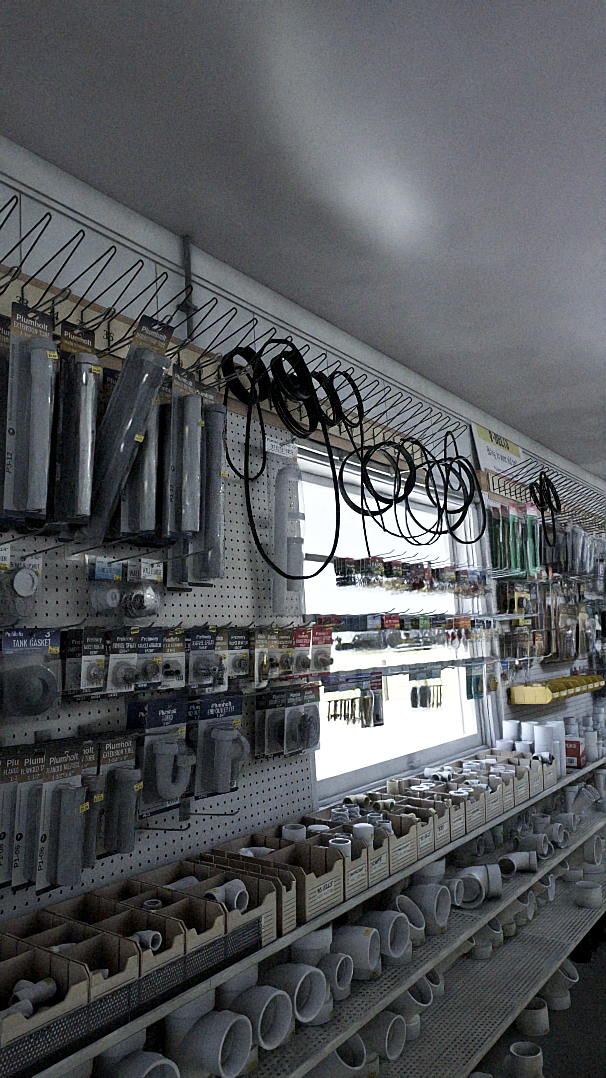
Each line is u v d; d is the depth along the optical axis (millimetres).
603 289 2563
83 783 1372
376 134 1722
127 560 1723
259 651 1882
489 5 1394
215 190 1888
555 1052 2821
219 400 2073
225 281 2221
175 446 1696
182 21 1385
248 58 1480
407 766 2787
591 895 3163
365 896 1798
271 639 1972
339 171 1845
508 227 2143
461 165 1853
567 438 4438
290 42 1448
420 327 2772
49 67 1471
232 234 2088
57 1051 1108
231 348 2223
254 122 1658
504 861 2751
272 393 2187
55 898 1457
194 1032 1409
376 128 1702
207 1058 1372
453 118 1686
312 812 2153
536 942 2829
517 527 3558
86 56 1450
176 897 1496
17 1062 1057
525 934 2902
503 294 2552
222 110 1616
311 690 2153
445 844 2194
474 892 2493
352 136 1723
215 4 1354
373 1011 1748
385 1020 1969
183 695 1794
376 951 1849
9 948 1282
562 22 1443
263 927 1510
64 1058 1117
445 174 1884
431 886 2107
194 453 1695
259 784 1985
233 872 1619
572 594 4381
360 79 1553
